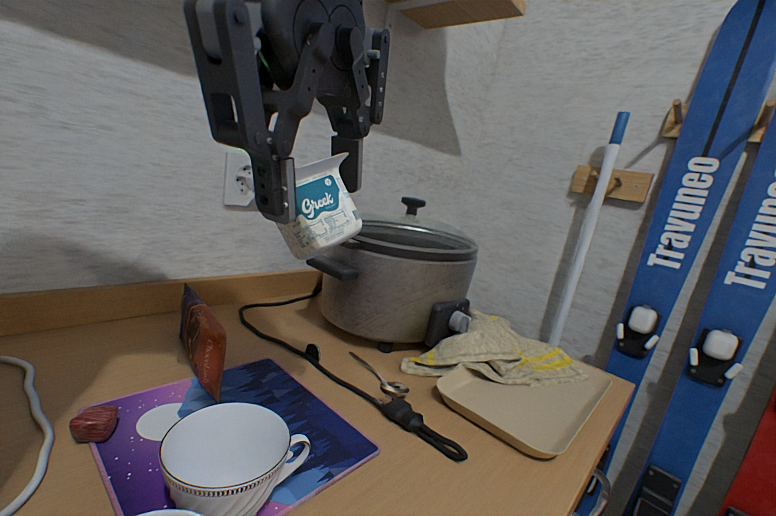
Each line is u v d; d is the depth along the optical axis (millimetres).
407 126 902
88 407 330
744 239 737
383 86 257
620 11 890
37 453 305
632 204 900
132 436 335
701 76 785
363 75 223
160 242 570
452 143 1058
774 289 709
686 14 812
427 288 561
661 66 846
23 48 410
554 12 986
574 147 977
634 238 902
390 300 551
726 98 758
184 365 461
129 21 468
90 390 387
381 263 534
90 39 447
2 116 413
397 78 833
